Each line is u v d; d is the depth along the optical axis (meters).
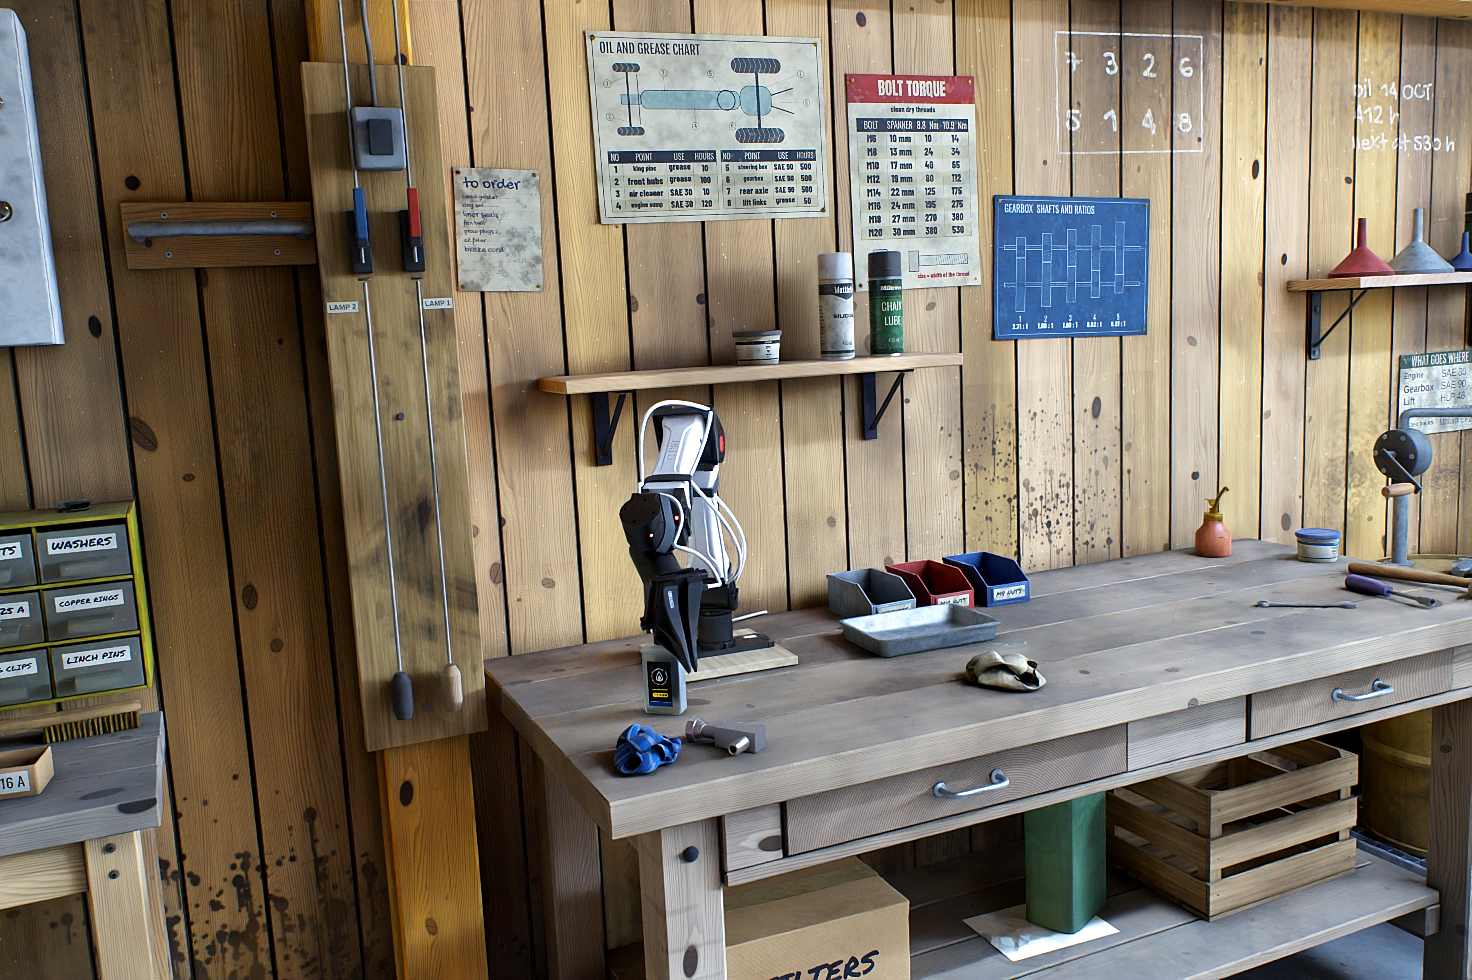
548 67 2.112
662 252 2.235
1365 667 2.042
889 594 2.378
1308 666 1.981
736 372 2.137
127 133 1.861
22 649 1.733
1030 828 2.276
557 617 2.232
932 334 2.496
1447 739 2.310
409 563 1.947
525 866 2.274
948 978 2.130
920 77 2.413
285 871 2.083
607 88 2.155
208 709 2.002
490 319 2.120
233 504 1.982
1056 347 2.629
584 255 2.176
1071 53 2.559
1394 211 3.012
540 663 2.134
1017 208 2.542
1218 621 2.189
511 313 2.134
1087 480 2.706
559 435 2.195
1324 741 3.120
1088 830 2.274
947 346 2.514
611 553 2.261
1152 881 2.403
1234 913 2.302
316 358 2.008
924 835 1.750
